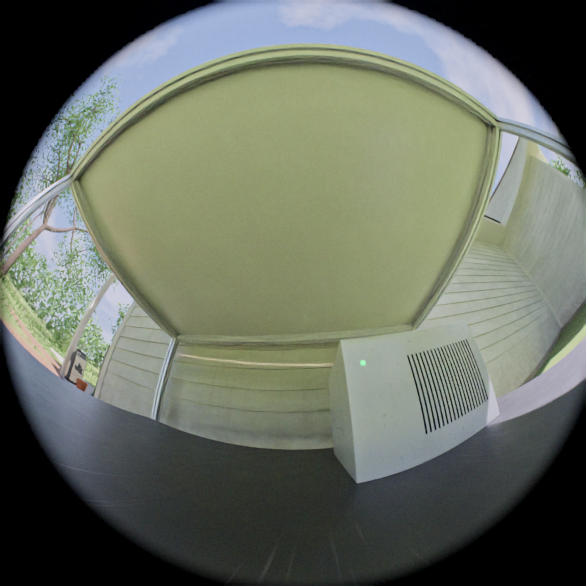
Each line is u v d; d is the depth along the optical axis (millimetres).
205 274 562
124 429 168
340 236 478
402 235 469
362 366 275
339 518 60
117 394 607
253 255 517
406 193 369
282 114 236
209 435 585
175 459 158
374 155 304
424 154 277
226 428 620
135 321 1059
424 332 305
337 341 954
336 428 350
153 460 112
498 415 132
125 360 799
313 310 732
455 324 305
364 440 188
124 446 97
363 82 163
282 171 341
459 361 245
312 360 884
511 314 904
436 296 636
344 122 250
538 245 953
